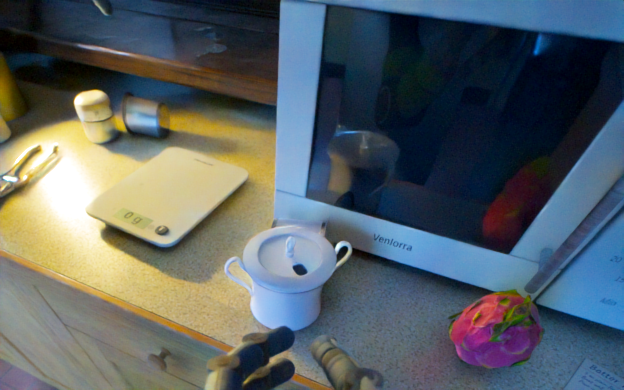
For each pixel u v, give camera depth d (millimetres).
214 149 610
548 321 400
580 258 339
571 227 322
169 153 569
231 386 154
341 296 423
